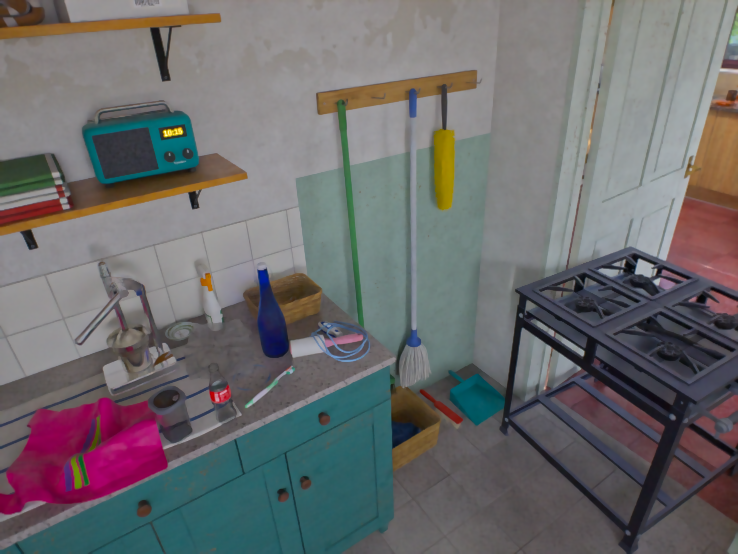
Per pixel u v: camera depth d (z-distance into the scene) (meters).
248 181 1.575
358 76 1.645
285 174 1.639
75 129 1.253
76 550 1.094
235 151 1.512
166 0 1.064
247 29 1.390
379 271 2.056
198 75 1.366
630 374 1.639
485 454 2.186
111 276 1.258
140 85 1.296
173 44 1.299
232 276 1.670
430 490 2.039
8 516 1.015
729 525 1.831
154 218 1.455
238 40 1.388
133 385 1.351
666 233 2.616
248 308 1.693
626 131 1.978
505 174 2.101
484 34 1.871
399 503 1.992
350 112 1.682
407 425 2.246
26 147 1.209
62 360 1.459
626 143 2.015
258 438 1.272
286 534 1.500
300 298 1.701
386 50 1.665
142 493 1.134
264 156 1.572
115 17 1.021
